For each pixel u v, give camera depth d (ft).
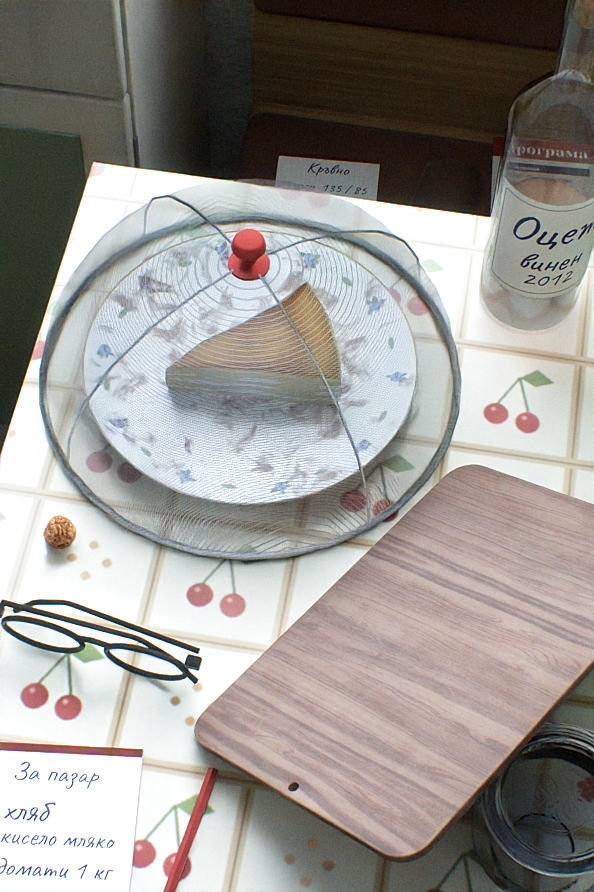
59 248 5.305
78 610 3.569
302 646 3.469
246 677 3.454
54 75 4.655
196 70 5.736
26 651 3.514
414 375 3.837
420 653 3.335
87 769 3.356
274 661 3.463
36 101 4.758
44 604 3.481
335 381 3.764
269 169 5.572
